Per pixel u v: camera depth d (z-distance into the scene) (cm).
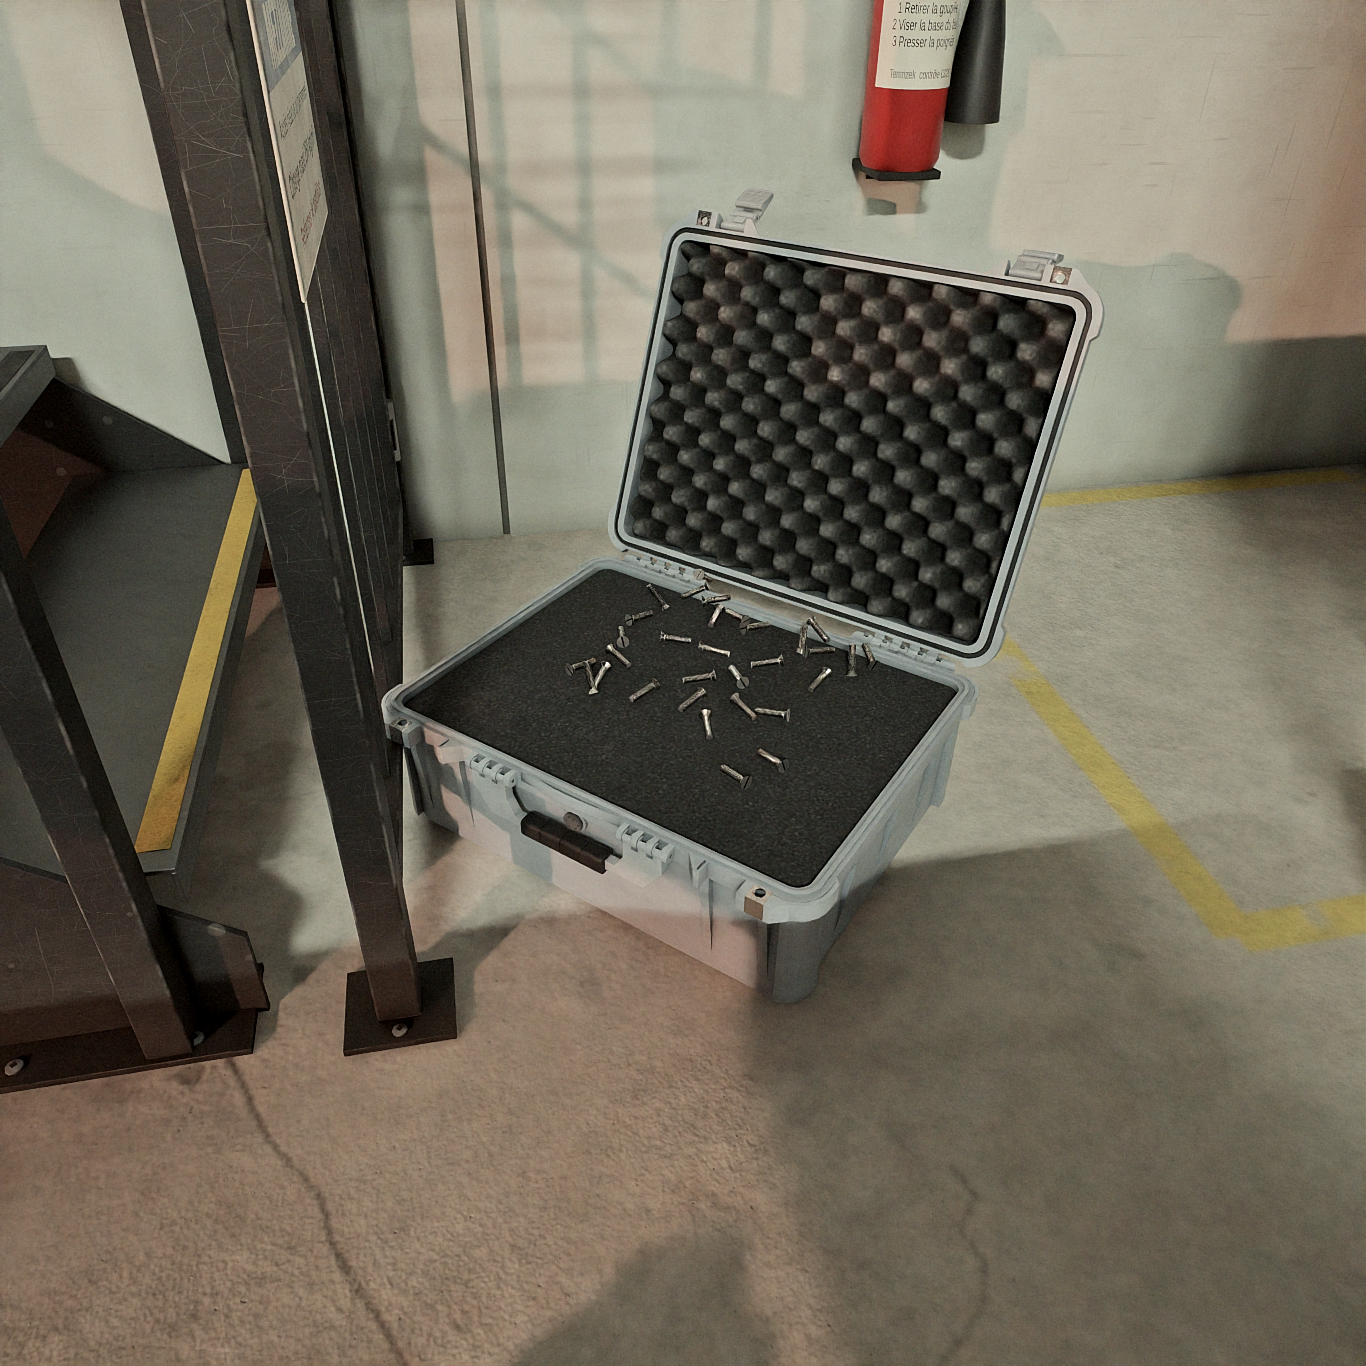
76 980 93.8
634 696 114.7
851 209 159.4
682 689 117.2
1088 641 154.0
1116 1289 81.0
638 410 135.7
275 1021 99.8
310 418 68.4
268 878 114.5
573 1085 94.6
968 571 118.3
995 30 140.8
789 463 126.8
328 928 109.0
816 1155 89.5
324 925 109.3
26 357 138.0
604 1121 91.9
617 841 102.8
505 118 143.5
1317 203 173.9
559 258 155.0
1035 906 112.4
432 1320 78.7
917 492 119.7
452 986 102.3
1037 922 110.6
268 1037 98.4
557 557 172.5
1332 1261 82.9
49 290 144.1
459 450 168.2
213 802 124.2
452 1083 94.7
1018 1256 82.9
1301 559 174.6
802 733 111.1
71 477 153.0
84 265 143.3
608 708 114.2
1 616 69.6
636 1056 97.1
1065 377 109.3
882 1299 80.2
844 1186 87.4
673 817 100.5
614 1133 91.0
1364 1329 78.9
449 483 171.0
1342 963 106.7
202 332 146.4
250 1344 77.3
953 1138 90.9
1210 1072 96.4
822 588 129.2
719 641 125.0
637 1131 91.1
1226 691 144.3
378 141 142.0
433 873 115.4
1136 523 184.4
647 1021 100.2
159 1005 92.0
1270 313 183.5
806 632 121.7
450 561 171.0
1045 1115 92.8
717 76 145.8
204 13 53.9
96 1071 94.4
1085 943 108.4
